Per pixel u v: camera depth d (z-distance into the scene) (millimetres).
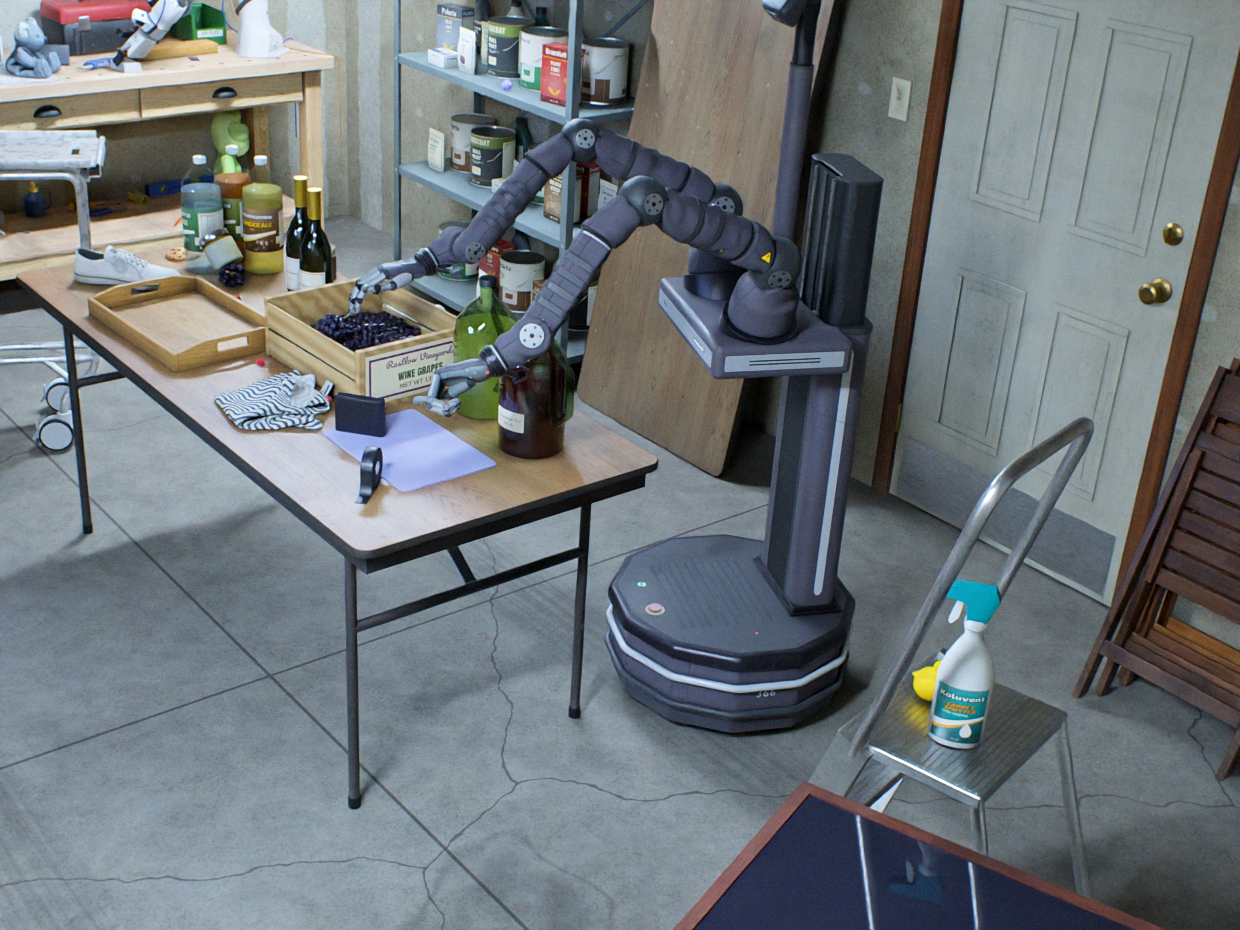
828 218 3439
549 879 3277
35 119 5654
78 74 5728
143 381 3653
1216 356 3950
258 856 3292
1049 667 4118
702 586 3894
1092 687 4043
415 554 3096
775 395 5277
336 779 3537
